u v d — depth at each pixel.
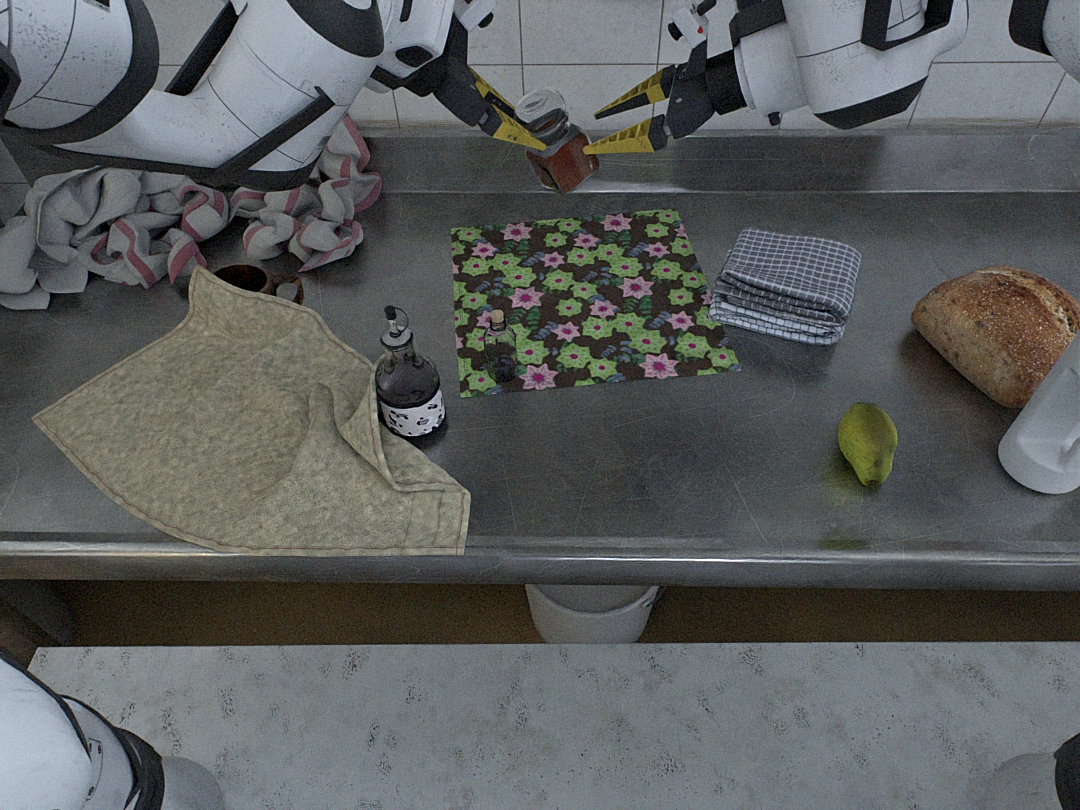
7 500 0.837
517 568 0.791
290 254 1.122
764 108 0.698
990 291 0.904
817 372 0.950
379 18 0.559
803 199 1.199
